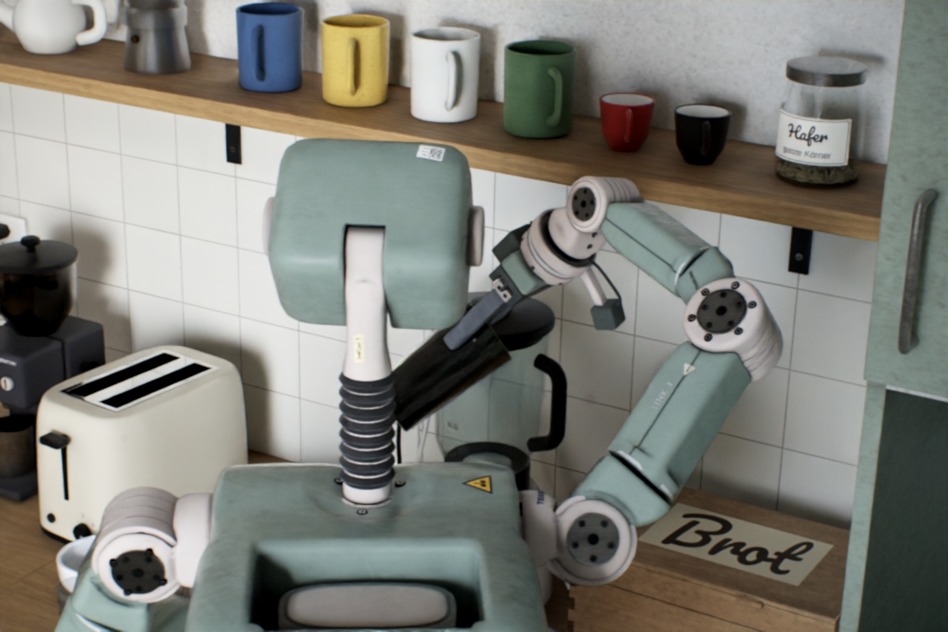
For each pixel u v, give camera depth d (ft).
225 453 7.564
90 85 7.225
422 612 4.205
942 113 4.685
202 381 7.428
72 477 7.177
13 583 7.067
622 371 7.131
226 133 7.741
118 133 8.074
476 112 6.785
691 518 6.661
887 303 4.928
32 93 8.262
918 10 4.631
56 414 7.163
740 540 6.507
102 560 4.598
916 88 4.698
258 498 4.565
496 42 6.978
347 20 6.997
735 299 4.869
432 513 4.525
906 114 4.734
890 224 4.852
